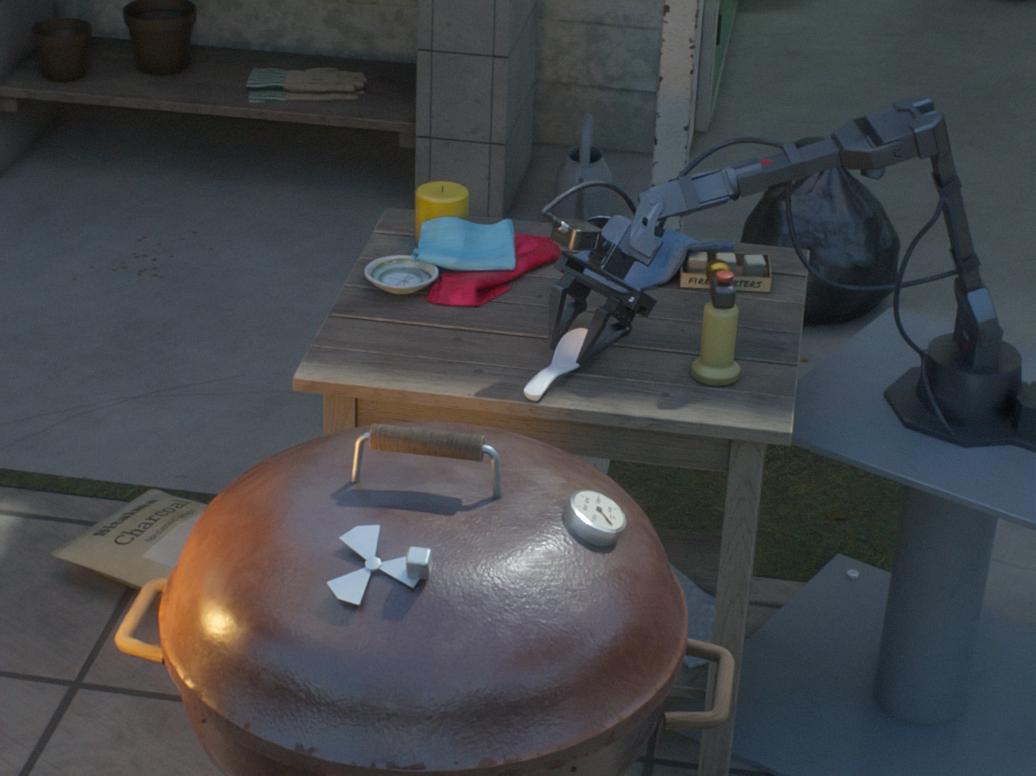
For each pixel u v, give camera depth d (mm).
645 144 4788
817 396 2770
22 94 4442
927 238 4436
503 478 1886
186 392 3729
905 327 2959
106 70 4549
